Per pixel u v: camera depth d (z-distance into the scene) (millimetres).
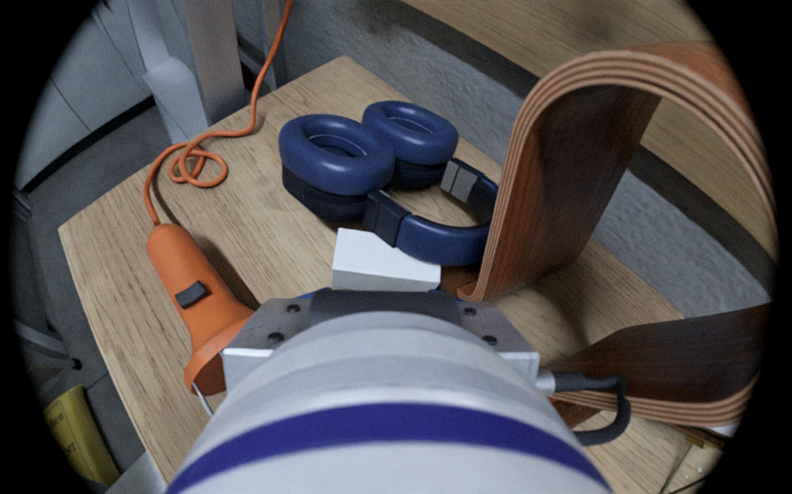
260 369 73
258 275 309
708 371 105
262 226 333
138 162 1531
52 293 1216
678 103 71
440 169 316
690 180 209
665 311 292
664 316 290
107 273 308
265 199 348
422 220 231
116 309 292
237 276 308
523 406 57
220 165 369
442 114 393
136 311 291
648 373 132
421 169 306
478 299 240
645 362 145
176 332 283
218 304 234
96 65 1315
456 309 132
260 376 68
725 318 140
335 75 441
